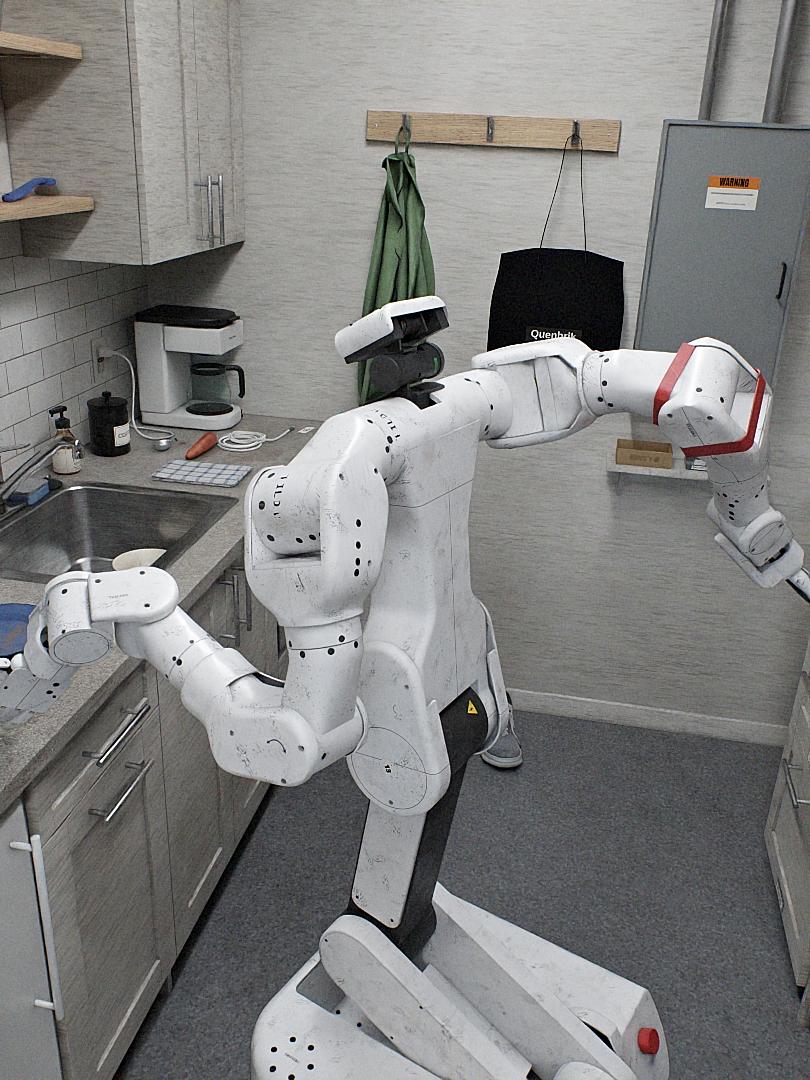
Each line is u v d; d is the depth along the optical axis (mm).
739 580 2832
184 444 2622
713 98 2375
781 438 2654
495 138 2489
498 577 2978
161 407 2739
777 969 2182
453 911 1596
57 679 1219
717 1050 1979
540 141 2471
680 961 2191
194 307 2775
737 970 2174
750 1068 1944
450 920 1589
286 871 2403
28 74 2053
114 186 2108
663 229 2419
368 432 1107
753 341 2478
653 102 2403
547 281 2556
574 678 3061
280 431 2773
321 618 1034
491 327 2641
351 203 2638
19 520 2083
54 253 2194
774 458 2678
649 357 1287
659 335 2518
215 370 2725
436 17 2425
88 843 1569
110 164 2092
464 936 1582
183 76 2222
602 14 2352
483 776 2795
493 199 2563
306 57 2519
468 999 1625
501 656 3082
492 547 2944
